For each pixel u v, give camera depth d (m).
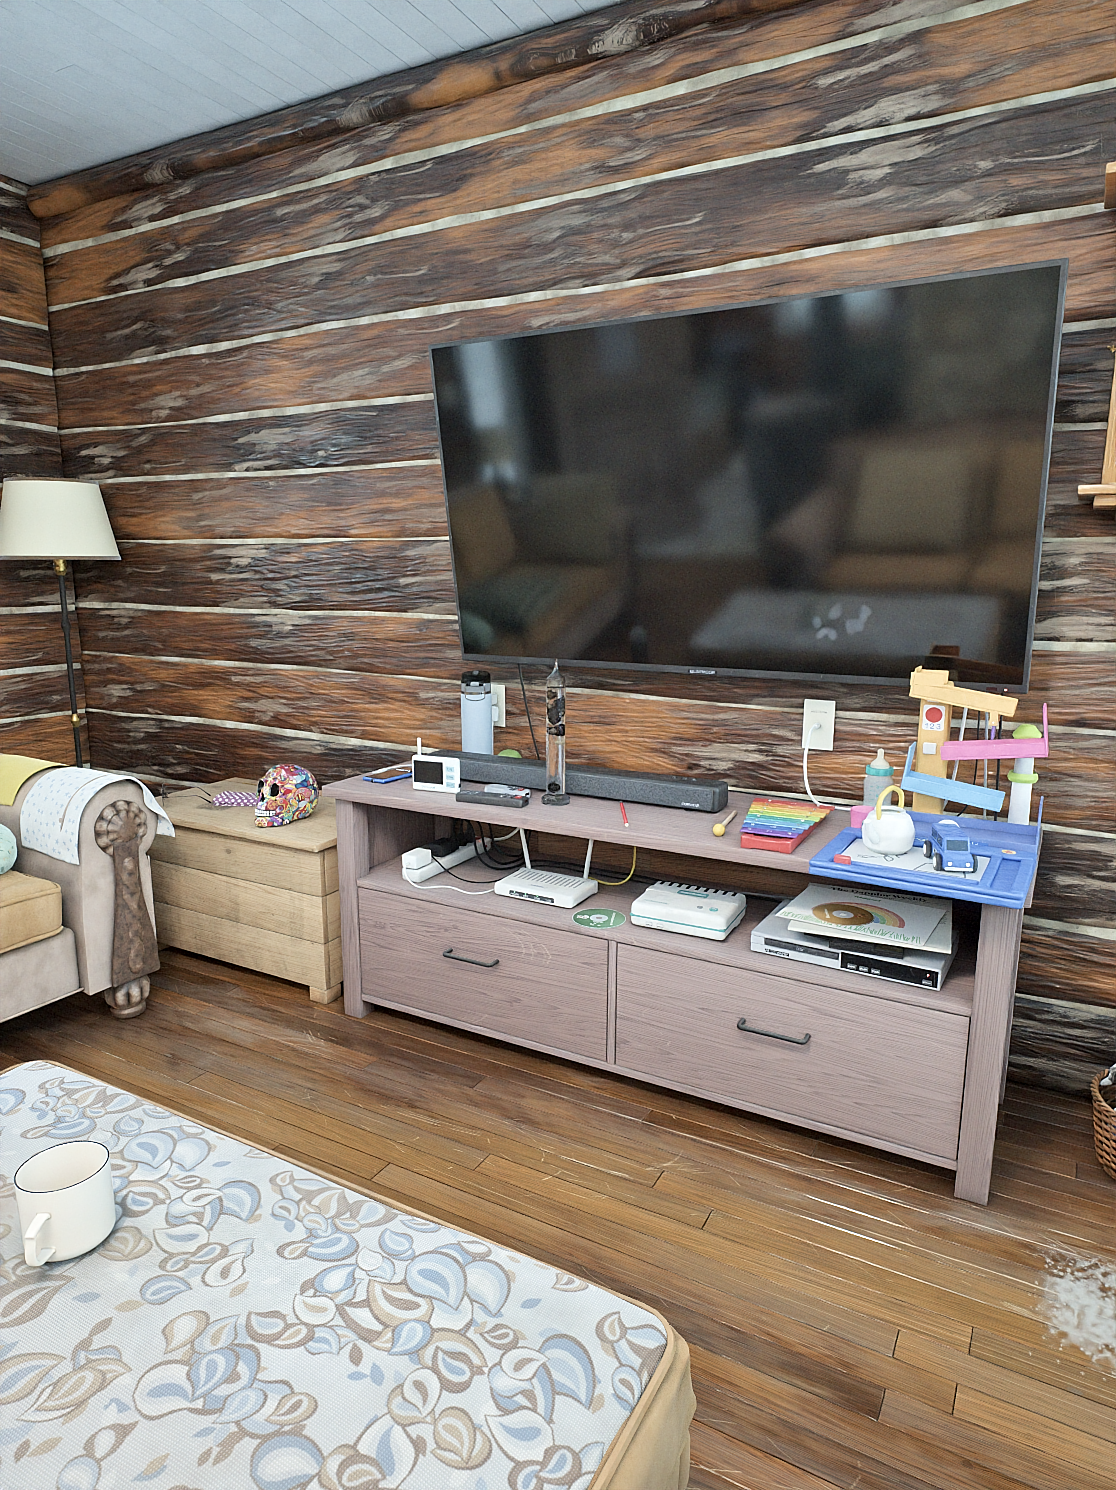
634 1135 1.922
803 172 2.001
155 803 2.397
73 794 2.258
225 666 3.127
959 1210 1.700
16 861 2.385
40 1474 0.749
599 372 2.050
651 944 1.963
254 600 2.999
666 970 1.957
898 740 2.104
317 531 2.823
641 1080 2.127
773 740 2.245
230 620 3.068
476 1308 0.923
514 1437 0.793
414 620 2.706
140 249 2.979
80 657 3.463
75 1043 2.287
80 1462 0.759
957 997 1.708
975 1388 1.333
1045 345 1.646
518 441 2.198
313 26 2.214
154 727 3.340
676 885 2.128
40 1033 2.335
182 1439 0.778
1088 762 1.928
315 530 2.826
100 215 3.042
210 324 2.890
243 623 3.039
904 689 2.080
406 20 2.186
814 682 2.172
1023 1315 1.462
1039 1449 1.241
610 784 2.145
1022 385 1.681
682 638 2.157
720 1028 1.918
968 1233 1.642
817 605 1.984
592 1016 2.067
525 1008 2.154
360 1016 2.411
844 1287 1.519
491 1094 2.071
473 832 2.429
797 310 1.820
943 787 1.825
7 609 3.220
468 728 2.460
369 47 2.301
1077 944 1.998
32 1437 0.781
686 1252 1.595
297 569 2.888
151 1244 0.997
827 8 1.931
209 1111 2.004
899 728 2.100
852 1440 1.253
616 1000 2.036
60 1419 0.797
